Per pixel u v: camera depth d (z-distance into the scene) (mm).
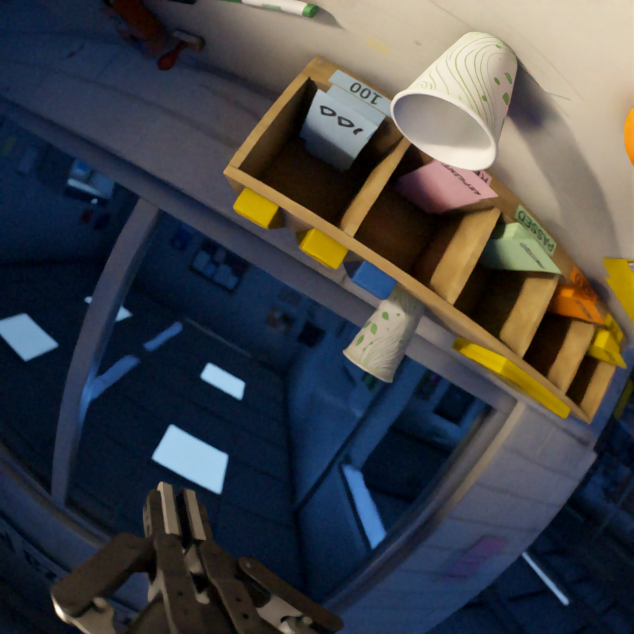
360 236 520
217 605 84
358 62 302
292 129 453
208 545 115
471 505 683
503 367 412
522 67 179
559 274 407
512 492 705
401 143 349
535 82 185
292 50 328
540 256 354
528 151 282
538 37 135
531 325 411
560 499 764
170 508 125
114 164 502
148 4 262
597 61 112
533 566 2654
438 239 496
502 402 692
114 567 70
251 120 498
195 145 490
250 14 269
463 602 791
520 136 269
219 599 86
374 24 225
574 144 218
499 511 709
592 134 187
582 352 436
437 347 645
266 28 293
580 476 767
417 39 220
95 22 315
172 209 536
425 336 597
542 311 409
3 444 535
